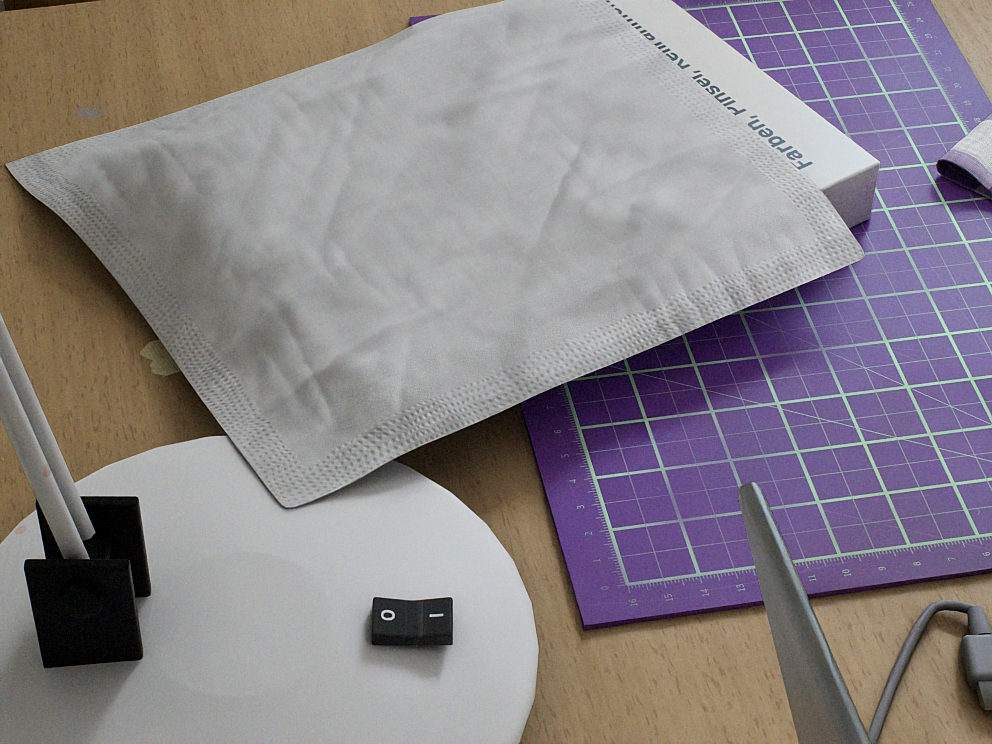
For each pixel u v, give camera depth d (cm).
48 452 64.2
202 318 80.8
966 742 69.7
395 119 87.2
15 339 82.5
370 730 66.9
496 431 79.4
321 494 73.9
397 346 77.4
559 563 74.9
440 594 71.1
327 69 90.1
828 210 84.1
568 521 75.9
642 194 84.1
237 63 95.5
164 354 82.0
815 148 86.6
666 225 82.7
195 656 68.4
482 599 71.2
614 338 79.1
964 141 90.3
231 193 83.4
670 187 84.4
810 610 43.3
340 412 75.8
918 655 72.3
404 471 75.6
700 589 73.8
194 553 71.6
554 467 77.8
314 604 70.0
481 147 86.0
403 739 66.9
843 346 82.7
